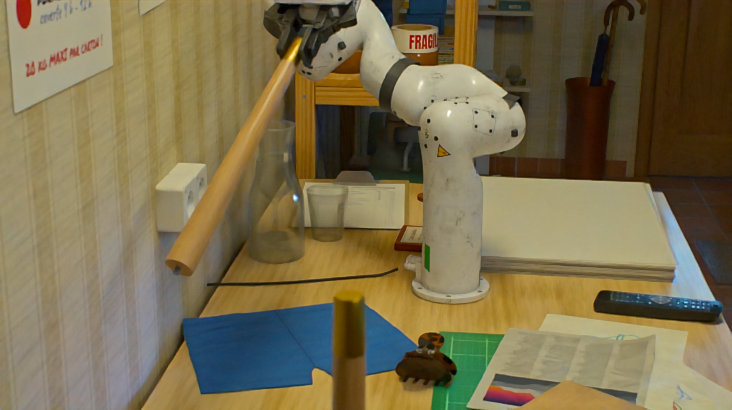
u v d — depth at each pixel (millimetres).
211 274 1944
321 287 1899
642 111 5286
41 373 1198
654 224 2131
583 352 1651
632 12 4778
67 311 1266
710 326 1758
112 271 1417
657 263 1933
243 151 1330
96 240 1353
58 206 1227
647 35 5184
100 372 1386
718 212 4873
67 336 1269
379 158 2835
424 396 1528
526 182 2390
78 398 1313
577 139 5114
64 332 1260
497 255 1964
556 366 1605
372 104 2504
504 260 1963
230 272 1962
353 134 3322
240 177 1323
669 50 5205
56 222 1223
